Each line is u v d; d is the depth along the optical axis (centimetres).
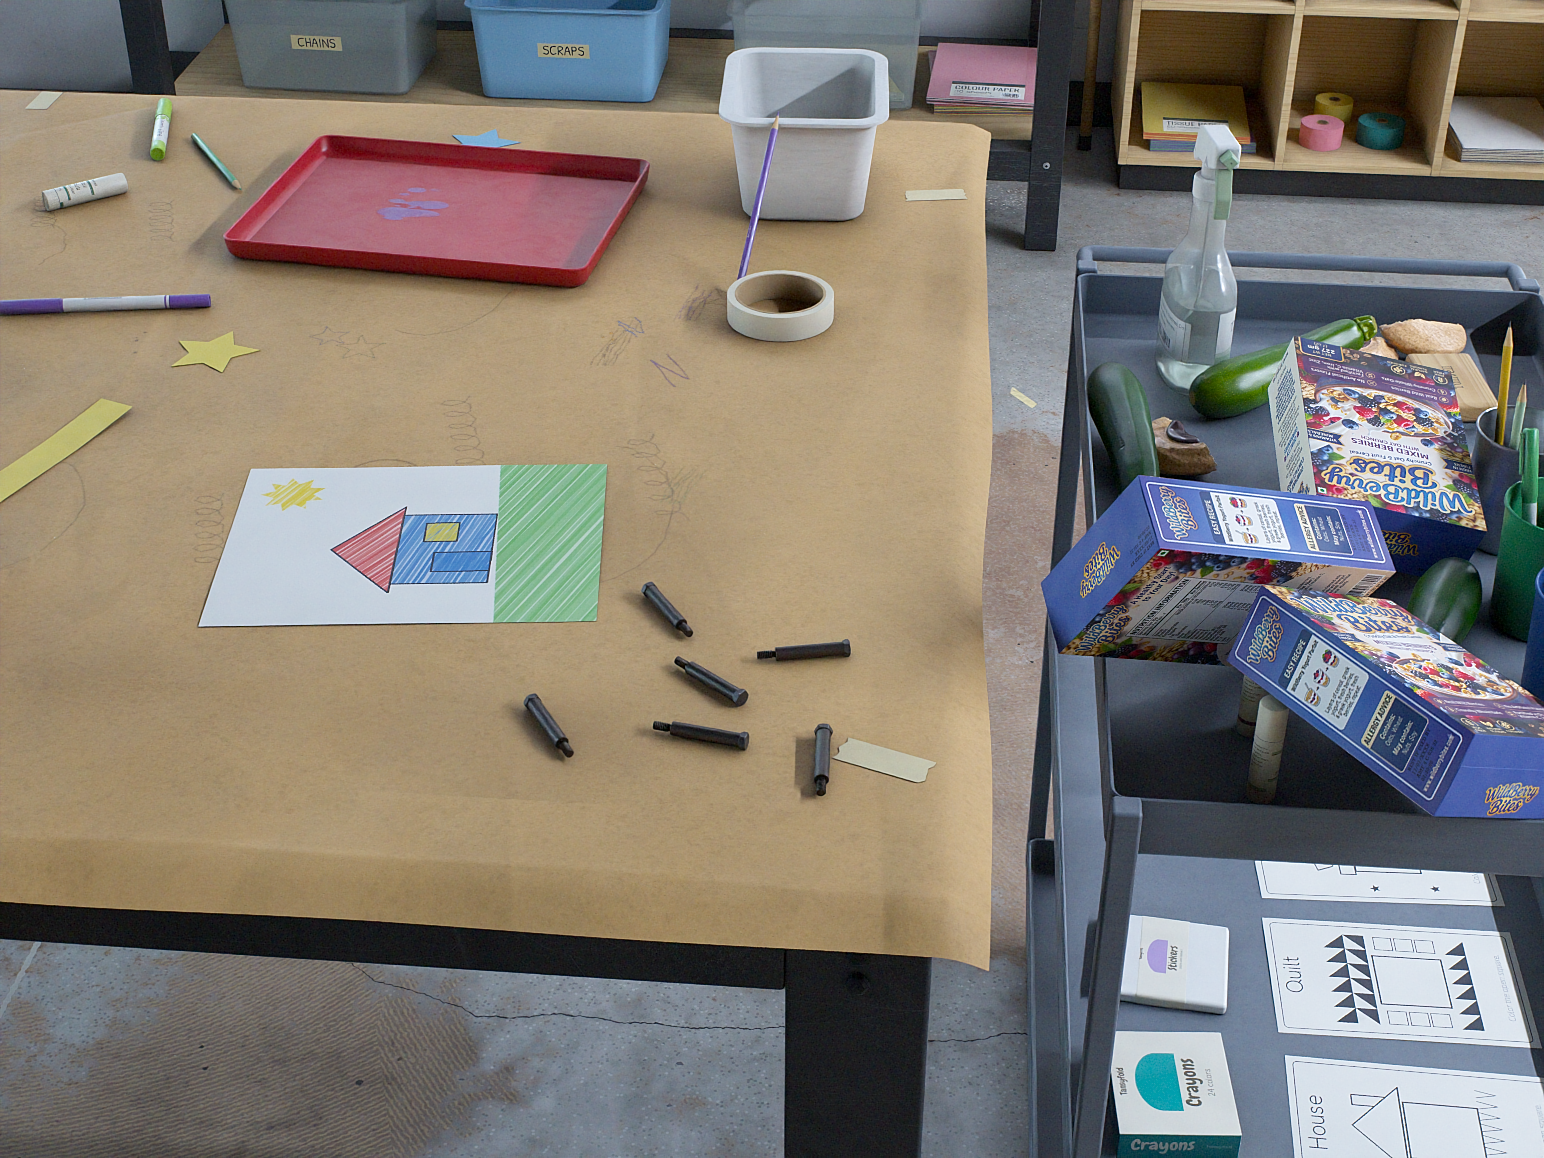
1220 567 148.4
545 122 230.6
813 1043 137.0
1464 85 453.1
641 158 222.6
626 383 182.5
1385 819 142.8
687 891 130.1
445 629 152.5
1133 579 147.8
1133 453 181.4
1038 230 412.2
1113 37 455.9
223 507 165.9
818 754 139.4
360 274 199.8
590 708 144.9
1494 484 173.7
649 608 154.8
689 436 175.2
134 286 197.7
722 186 216.7
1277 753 148.1
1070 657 225.7
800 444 174.1
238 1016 245.7
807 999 135.0
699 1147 230.0
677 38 453.9
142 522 164.1
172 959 253.4
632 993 249.0
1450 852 143.8
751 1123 232.8
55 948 254.8
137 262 201.9
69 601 155.3
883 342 188.9
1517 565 163.8
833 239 206.4
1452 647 150.7
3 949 254.6
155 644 150.9
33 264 201.5
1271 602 147.5
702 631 152.4
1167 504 147.4
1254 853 145.3
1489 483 174.1
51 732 142.6
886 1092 138.9
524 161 219.1
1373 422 176.0
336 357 186.3
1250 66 454.9
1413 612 163.2
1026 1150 229.8
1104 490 185.1
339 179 216.9
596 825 134.9
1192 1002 182.6
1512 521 162.9
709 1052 241.4
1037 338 384.6
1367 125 433.7
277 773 139.1
